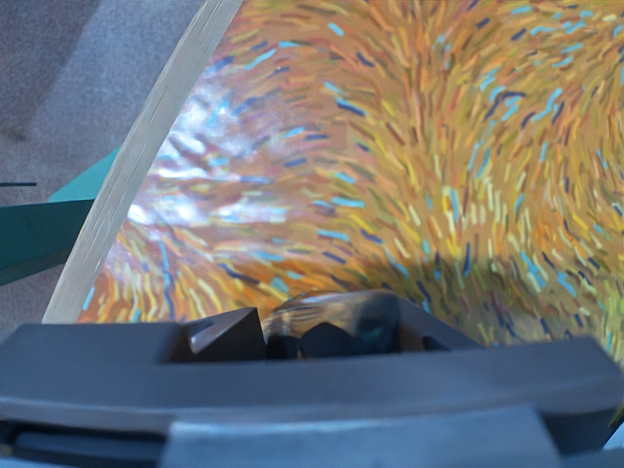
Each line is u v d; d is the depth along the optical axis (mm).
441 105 135
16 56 951
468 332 147
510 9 132
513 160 140
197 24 127
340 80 132
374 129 135
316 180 136
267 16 128
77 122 989
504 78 136
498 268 145
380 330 59
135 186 133
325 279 141
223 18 128
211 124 131
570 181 142
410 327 83
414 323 84
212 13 127
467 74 134
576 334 151
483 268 144
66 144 994
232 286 139
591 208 144
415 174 138
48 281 1037
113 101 989
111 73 979
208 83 130
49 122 983
